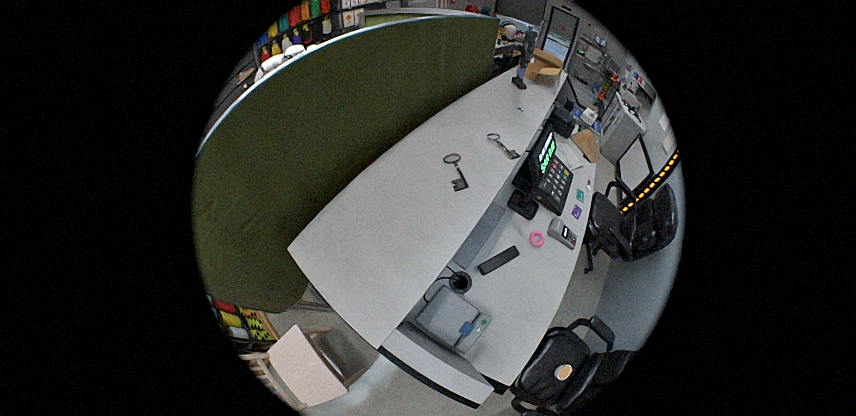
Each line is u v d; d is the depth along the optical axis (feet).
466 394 0.951
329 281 1.303
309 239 1.448
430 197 1.699
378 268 1.387
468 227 1.582
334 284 1.296
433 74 2.035
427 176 1.804
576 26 9.079
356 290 1.294
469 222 1.604
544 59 3.325
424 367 1.060
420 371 1.043
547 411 2.298
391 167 1.839
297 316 3.851
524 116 2.417
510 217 2.795
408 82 1.814
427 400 3.128
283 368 2.009
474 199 1.711
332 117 1.377
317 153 1.433
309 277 1.296
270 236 1.375
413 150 1.956
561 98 4.648
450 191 1.738
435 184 1.766
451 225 1.584
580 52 11.293
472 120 2.257
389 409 2.886
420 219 1.596
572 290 4.556
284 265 1.748
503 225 2.729
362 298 1.270
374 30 1.057
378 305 1.256
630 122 5.222
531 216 2.782
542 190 2.268
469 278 2.354
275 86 0.760
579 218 2.848
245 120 0.711
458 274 2.374
